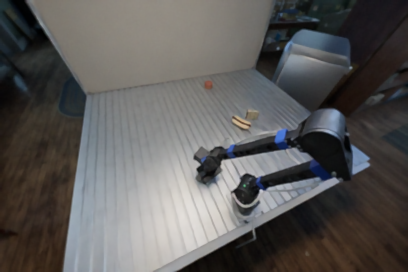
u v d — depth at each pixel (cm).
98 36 101.9
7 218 125.1
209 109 120.8
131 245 61.9
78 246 60.6
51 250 113.5
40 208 131.3
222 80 153.8
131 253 59.8
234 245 122.1
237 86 146.1
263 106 127.6
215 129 106.7
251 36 145.6
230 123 111.6
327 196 153.3
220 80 151.7
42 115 204.1
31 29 377.8
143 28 108.4
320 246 125.0
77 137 183.5
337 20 377.3
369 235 132.4
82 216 68.1
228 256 117.3
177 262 59.0
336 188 159.6
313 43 166.8
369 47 196.6
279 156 94.6
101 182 77.4
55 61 303.6
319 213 142.1
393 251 125.7
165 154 90.7
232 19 127.9
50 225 123.7
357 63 211.4
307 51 160.2
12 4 337.3
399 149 200.6
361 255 122.6
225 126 109.3
